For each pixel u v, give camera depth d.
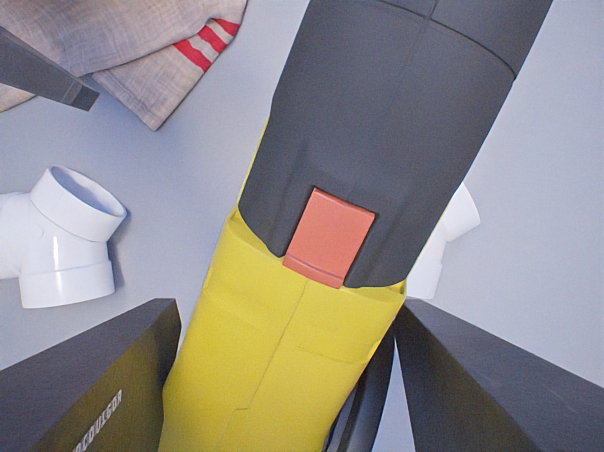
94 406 0.070
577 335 0.330
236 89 0.344
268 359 0.095
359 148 0.078
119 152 0.352
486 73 0.077
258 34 0.342
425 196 0.083
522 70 0.328
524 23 0.077
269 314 0.091
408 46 0.073
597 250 0.328
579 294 0.330
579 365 0.331
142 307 0.111
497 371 0.075
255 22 0.342
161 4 0.328
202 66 0.338
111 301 0.356
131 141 0.352
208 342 0.098
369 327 0.090
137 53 0.337
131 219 0.353
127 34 0.336
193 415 0.105
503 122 0.330
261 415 0.101
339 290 0.087
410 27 0.073
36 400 0.064
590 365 0.330
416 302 0.118
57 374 0.073
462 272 0.335
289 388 0.097
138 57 0.339
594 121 0.326
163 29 0.334
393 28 0.073
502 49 0.076
